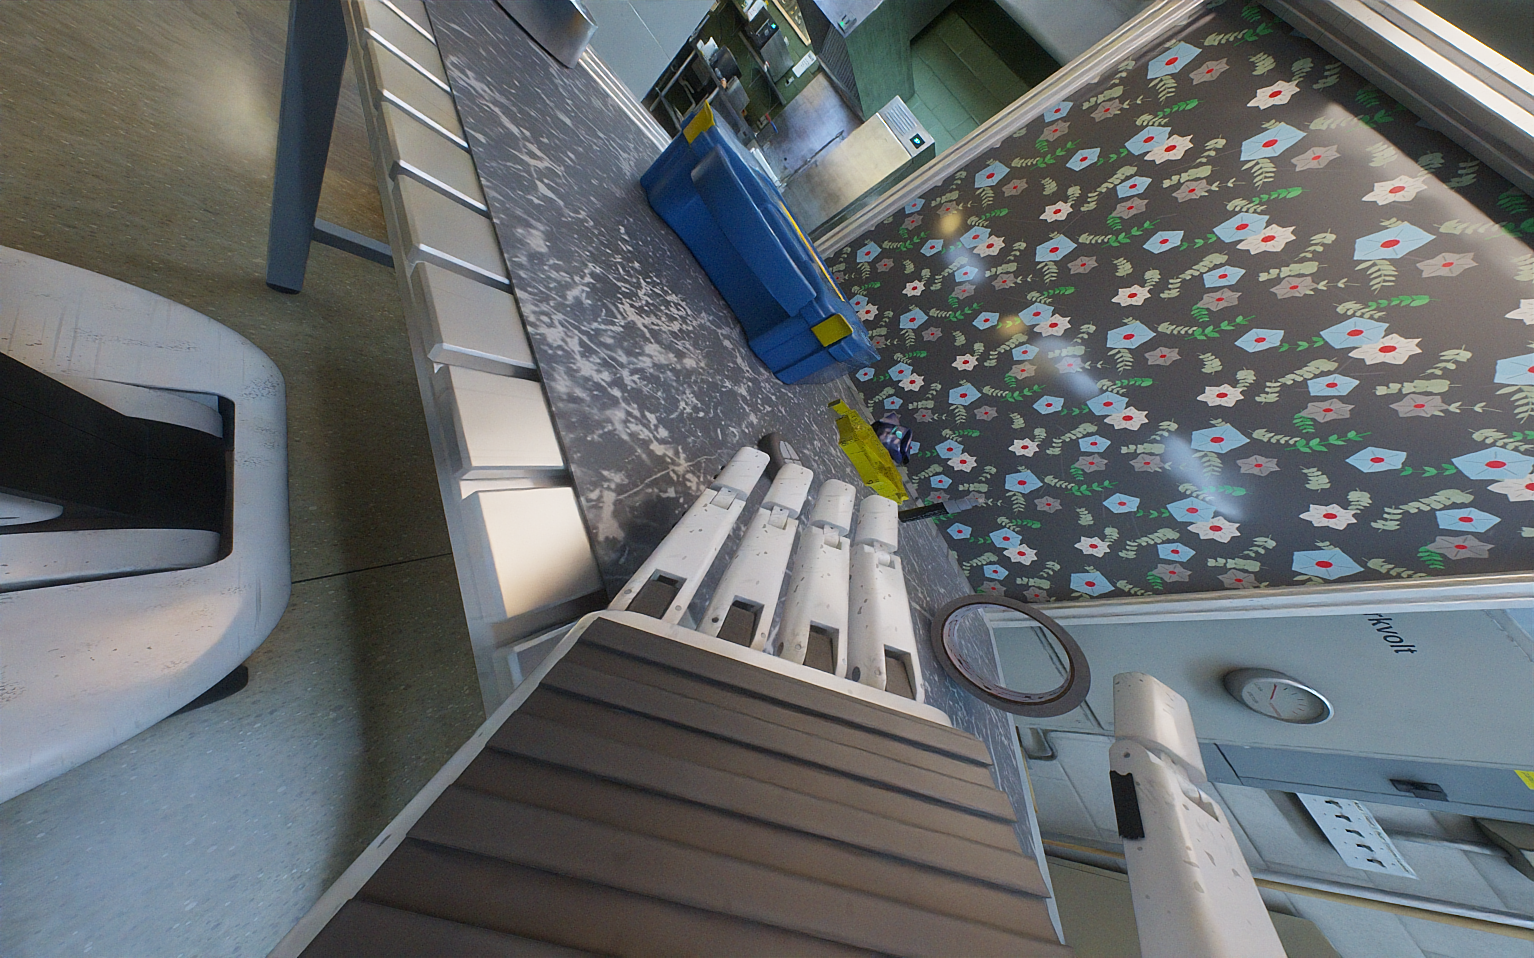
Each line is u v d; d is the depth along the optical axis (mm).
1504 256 415
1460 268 430
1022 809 282
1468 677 480
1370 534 467
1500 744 469
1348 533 476
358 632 480
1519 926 746
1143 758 76
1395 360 455
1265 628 572
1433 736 495
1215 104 533
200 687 216
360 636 480
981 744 53
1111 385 601
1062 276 633
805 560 93
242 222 601
